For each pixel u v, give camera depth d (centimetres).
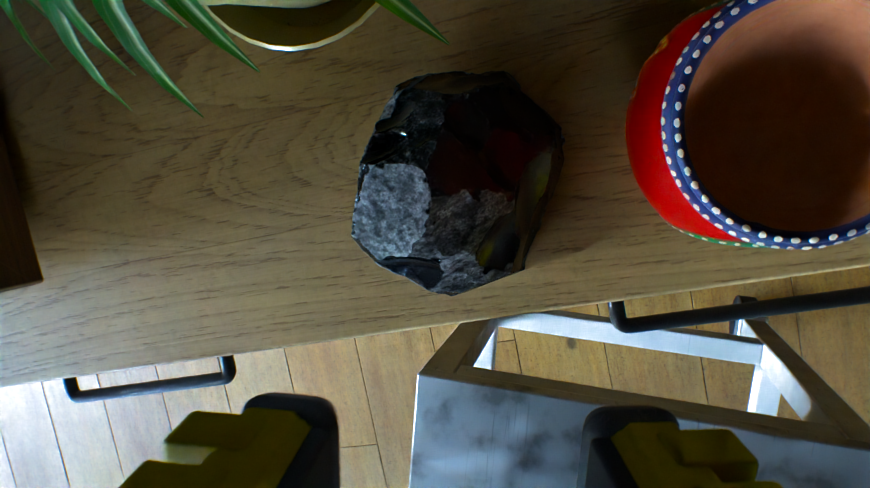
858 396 90.3
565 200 34.8
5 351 45.8
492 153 28.4
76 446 125.6
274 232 39.3
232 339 41.1
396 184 26.4
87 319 43.7
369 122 36.7
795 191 22.8
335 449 8.6
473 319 37.1
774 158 22.9
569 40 33.5
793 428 49.5
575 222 34.8
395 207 26.6
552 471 52.5
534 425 52.3
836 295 38.4
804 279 89.6
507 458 53.3
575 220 34.8
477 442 53.7
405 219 26.5
